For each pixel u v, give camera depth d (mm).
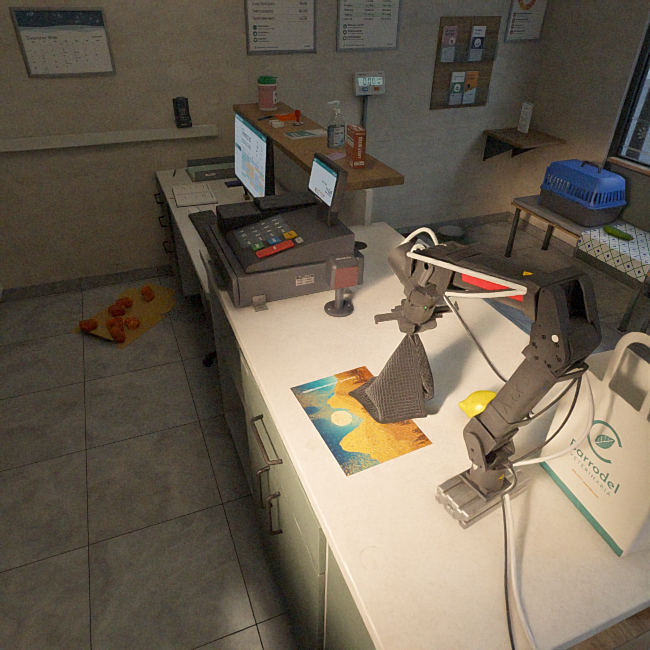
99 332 3021
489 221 4485
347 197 2179
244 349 1384
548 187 3481
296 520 1167
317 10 3093
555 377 722
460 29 3477
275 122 2699
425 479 1022
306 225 1629
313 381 1266
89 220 3234
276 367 1311
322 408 1187
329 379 1274
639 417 799
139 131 3034
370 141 3673
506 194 4410
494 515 955
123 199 3245
